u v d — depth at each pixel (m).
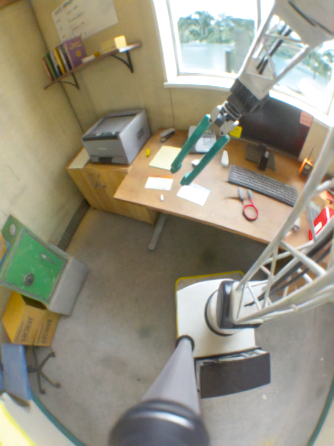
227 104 0.360
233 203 0.755
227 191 0.793
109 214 1.843
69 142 1.365
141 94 0.973
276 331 1.020
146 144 1.202
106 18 0.461
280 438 0.512
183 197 0.816
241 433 0.676
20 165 0.946
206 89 0.788
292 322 1.009
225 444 0.653
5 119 0.652
